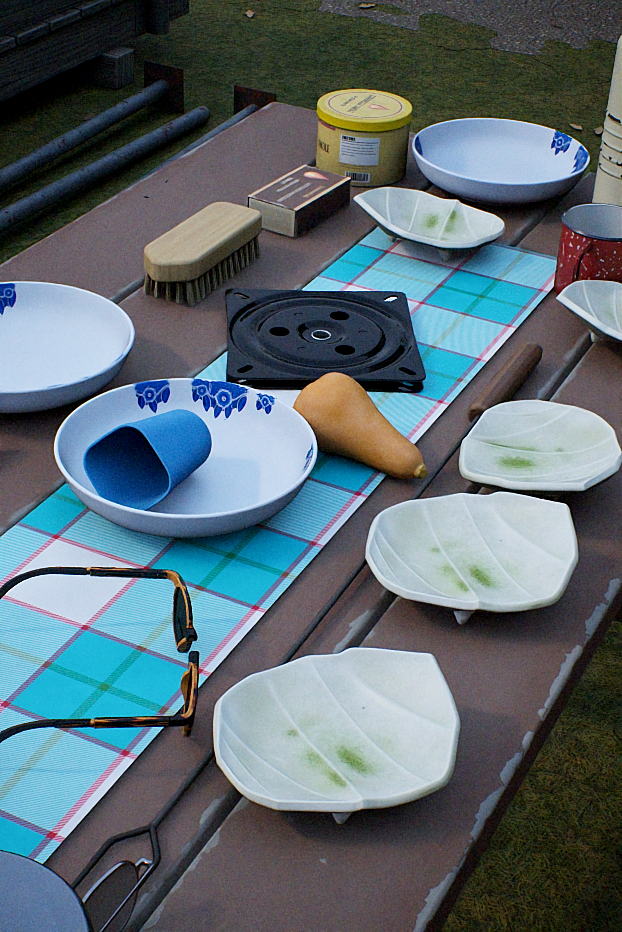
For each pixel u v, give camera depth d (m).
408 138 1.797
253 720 0.968
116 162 3.663
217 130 3.776
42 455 1.268
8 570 1.126
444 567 1.123
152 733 0.988
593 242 1.504
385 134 1.754
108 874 0.831
